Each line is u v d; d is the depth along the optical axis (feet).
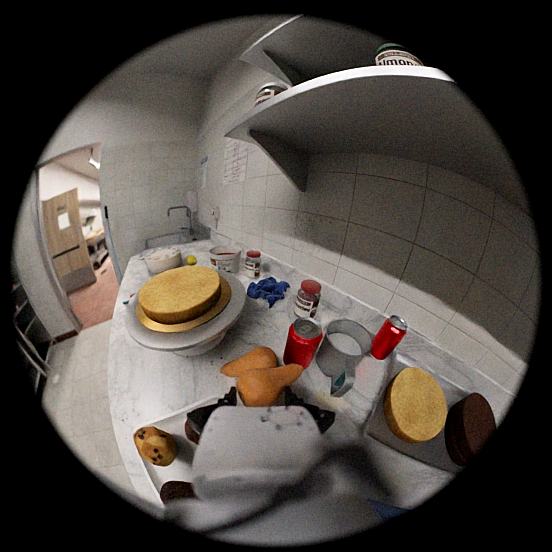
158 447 0.252
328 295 1.650
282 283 1.736
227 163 2.481
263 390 0.531
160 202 3.912
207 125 2.781
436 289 0.810
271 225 2.107
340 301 1.549
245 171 2.152
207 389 0.766
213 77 1.807
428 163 0.537
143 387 0.616
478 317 0.477
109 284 5.829
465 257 0.551
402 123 0.323
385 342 0.934
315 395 0.806
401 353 1.065
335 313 1.607
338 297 1.556
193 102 2.438
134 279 1.761
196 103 2.533
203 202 3.986
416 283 0.952
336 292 1.560
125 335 0.920
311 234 1.666
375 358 1.019
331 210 1.389
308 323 0.904
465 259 0.554
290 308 1.633
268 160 1.746
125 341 0.868
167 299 0.784
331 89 0.285
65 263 3.378
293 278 1.993
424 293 0.905
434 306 0.840
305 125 0.687
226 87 1.671
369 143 0.699
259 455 0.168
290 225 1.853
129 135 1.804
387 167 0.829
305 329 0.856
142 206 3.495
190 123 2.976
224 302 0.994
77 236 3.776
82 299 4.016
